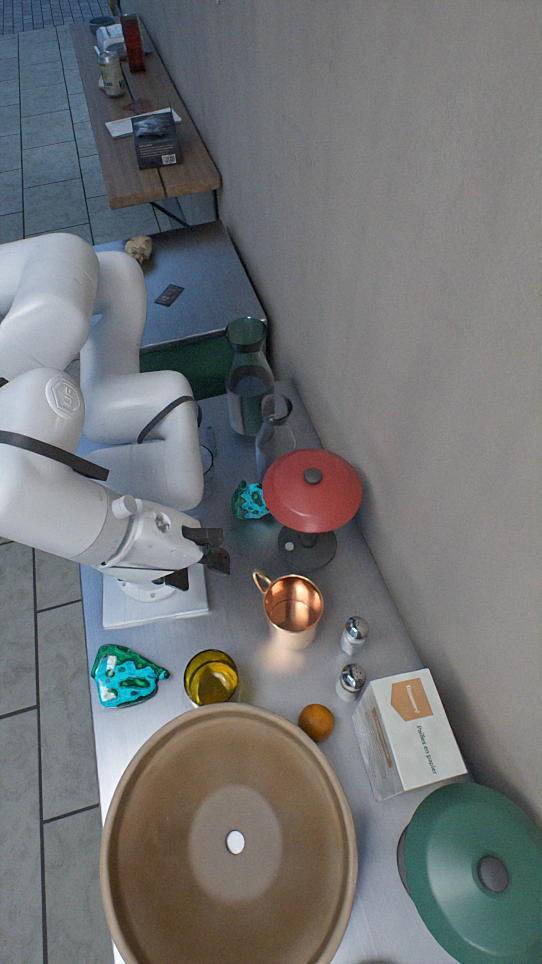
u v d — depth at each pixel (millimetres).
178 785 692
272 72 811
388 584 874
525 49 337
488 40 366
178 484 657
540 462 422
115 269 738
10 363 566
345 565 906
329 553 907
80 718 1614
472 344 473
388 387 677
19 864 1411
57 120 4275
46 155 3911
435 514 634
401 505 732
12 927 1336
